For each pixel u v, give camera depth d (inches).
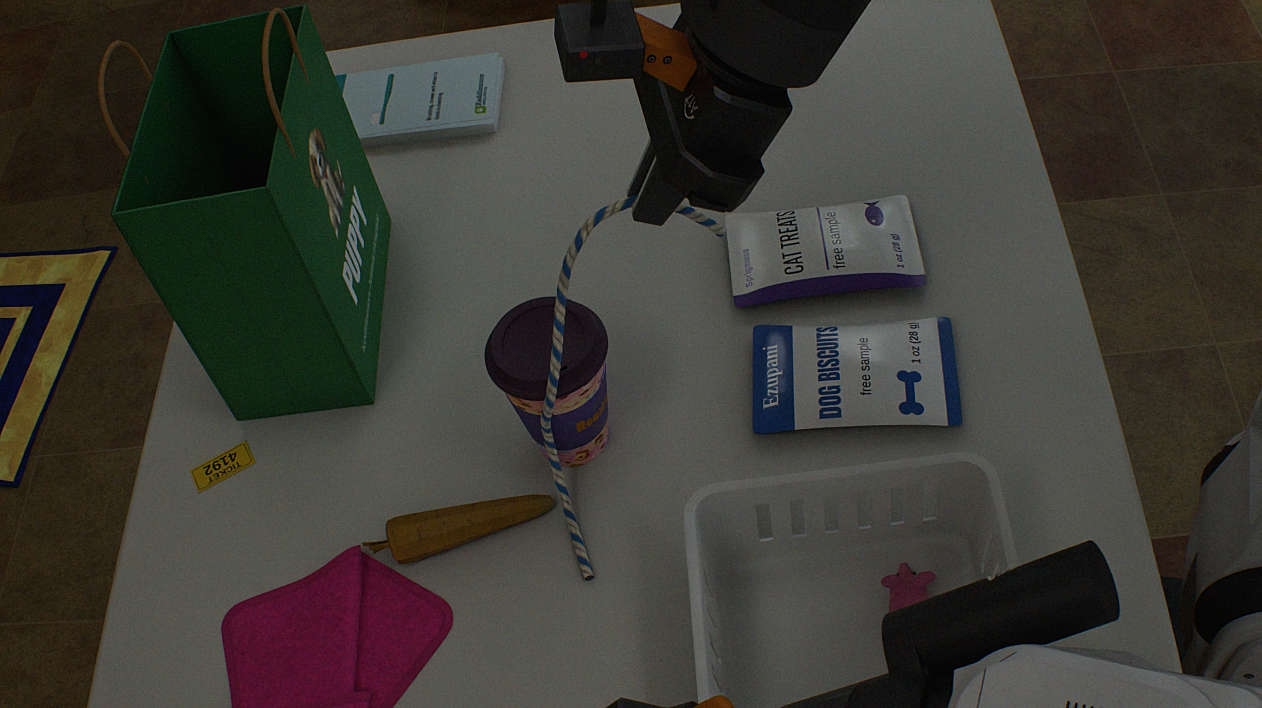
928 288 39.99
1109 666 17.61
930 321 38.67
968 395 37.39
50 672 69.82
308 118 37.01
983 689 18.54
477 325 41.75
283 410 40.46
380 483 38.57
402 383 40.76
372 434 39.72
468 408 39.79
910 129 44.31
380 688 34.41
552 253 43.17
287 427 40.38
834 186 43.17
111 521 75.71
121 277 88.49
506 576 36.04
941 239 41.11
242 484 39.28
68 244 91.60
